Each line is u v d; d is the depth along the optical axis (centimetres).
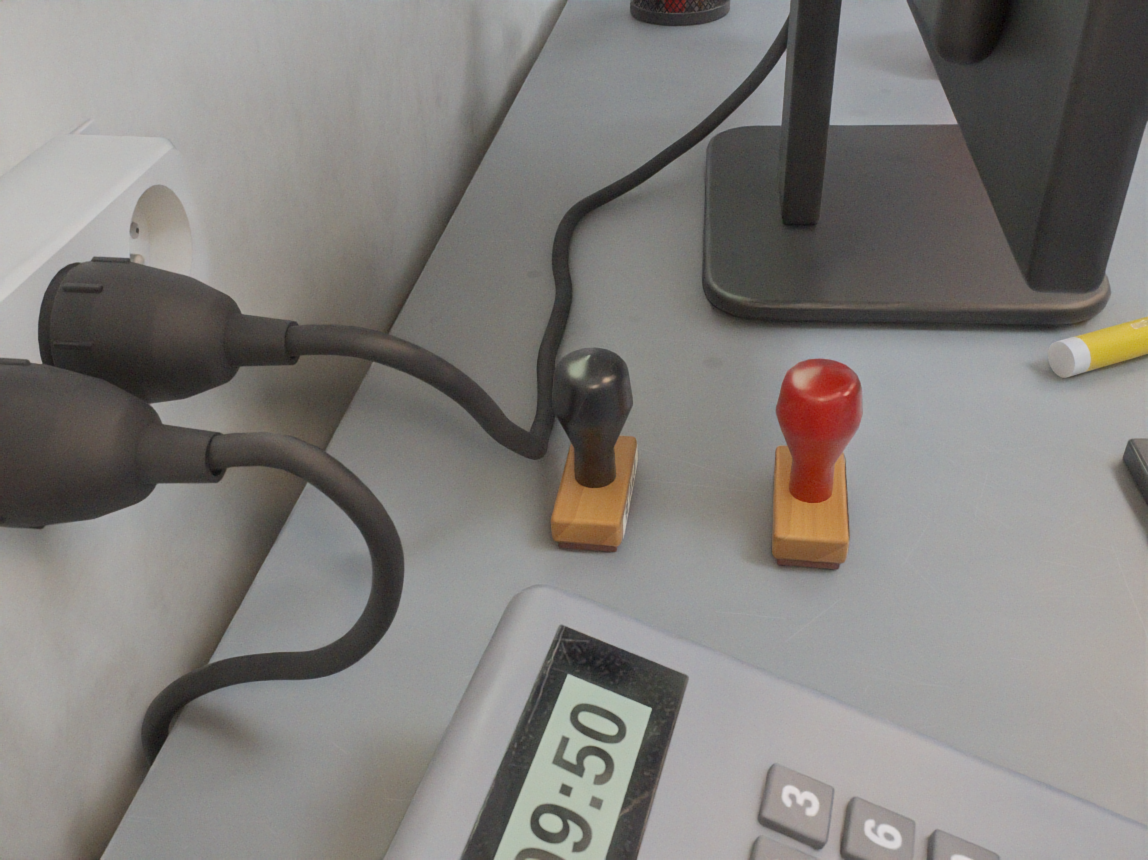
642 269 58.9
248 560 54.5
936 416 47.6
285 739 35.5
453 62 84.6
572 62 84.9
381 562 28.7
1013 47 35.9
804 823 26.1
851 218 59.4
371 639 30.7
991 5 36.2
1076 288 33.3
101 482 26.7
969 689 36.0
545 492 44.6
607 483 42.3
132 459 27.0
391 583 29.2
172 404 46.4
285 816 33.3
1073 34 30.1
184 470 27.0
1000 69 37.4
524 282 58.3
